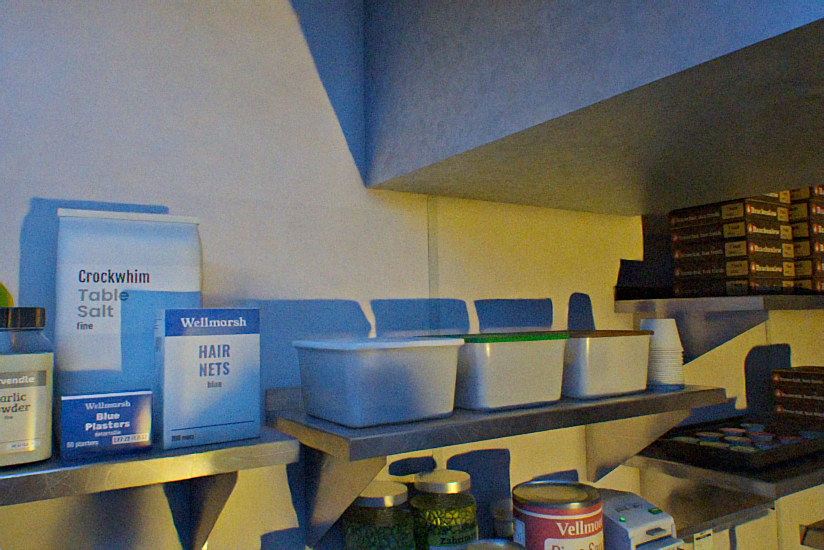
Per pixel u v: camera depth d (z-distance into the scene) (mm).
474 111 913
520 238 1387
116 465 689
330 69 1158
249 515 1025
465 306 1292
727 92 701
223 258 1029
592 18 733
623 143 900
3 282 864
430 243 1253
